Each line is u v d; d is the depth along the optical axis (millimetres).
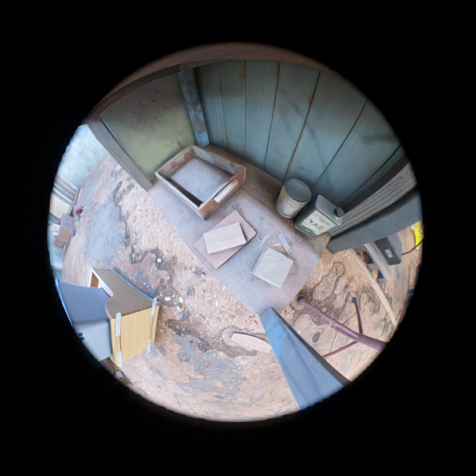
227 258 417
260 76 181
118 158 316
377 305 408
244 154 595
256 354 435
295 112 242
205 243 438
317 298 518
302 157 371
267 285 396
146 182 534
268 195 515
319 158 319
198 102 391
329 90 108
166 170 536
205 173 566
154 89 235
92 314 167
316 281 544
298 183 390
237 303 530
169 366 390
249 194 520
